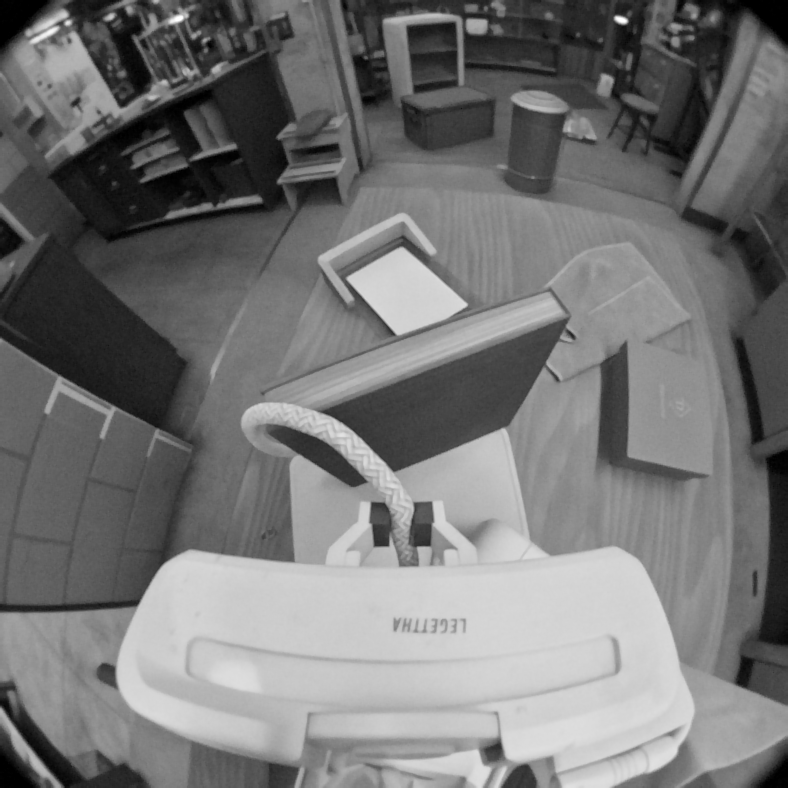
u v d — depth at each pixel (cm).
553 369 38.5
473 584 10.7
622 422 32.0
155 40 239.1
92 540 76.9
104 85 172.9
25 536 52.6
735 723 8.0
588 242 47.0
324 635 9.0
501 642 8.6
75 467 71.8
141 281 181.0
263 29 99.8
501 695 7.2
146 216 191.5
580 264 44.7
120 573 87.4
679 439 28.8
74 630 96.3
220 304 156.5
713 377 35.4
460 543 13.4
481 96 169.7
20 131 118.6
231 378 137.1
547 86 248.1
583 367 37.8
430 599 10.3
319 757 7.2
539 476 34.6
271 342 141.4
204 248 180.6
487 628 9.1
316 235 166.7
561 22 207.4
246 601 9.9
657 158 178.4
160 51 259.8
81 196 164.7
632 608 8.7
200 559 11.4
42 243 61.4
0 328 54.5
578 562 11.0
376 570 11.5
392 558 33.1
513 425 37.2
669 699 5.5
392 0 149.0
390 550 33.5
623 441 30.8
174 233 197.4
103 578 79.5
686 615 25.1
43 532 58.8
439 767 13.8
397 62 180.5
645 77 160.5
